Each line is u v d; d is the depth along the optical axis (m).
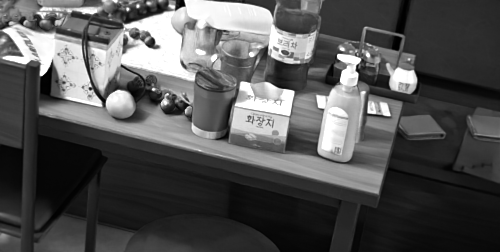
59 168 2.653
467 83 3.199
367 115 2.526
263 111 2.292
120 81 2.505
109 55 2.351
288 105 2.327
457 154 2.997
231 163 2.287
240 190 3.153
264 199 3.149
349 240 2.345
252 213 3.178
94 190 2.785
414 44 3.179
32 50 2.438
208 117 2.311
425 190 3.025
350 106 2.262
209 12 2.594
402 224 3.087
